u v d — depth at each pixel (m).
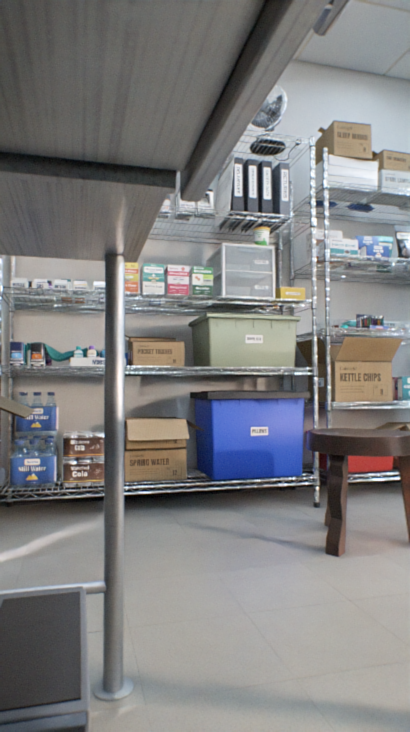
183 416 2.771
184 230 2.685
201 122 0.321
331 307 3.029
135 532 2.041
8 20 0.232
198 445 2.657
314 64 3.068
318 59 3.026
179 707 0.917
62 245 0.933
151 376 2.736
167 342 2.404
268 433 2.451
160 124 0.323
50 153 0.362
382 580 1.520
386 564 1.658
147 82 0.279
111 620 0.960
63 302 2.513
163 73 0.271
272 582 1.508
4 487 2.522
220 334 2.411
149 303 2.633
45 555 1.762
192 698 0.943
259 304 2.425
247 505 2.507
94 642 1.154
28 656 0.675
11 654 0.680
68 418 2.617
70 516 2.303
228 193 2.475
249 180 2.492
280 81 3.005
